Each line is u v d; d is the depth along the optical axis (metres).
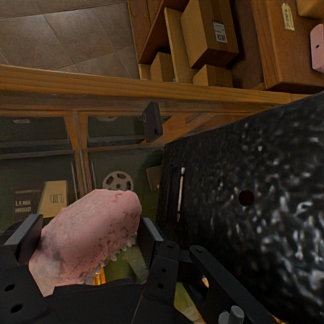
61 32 1.053
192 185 0.142
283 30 0.392
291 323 0.076
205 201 0.127
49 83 0.168
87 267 0.111
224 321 0.072
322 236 0.073
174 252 0.100
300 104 0.089
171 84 0.227
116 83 0.196
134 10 1.079
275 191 0.090
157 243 0.111
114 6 1.218
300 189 0.082
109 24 1.187
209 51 0.722
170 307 0.056
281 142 0.093
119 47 1.197
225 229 0.109
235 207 0.107
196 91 0.243
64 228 0.109
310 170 0.080
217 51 0.733
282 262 0.082
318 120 0.082
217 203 0.118
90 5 1.148
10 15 0.959
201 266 0.094
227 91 0.269
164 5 0.791
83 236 0.102
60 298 0.061
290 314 0.077
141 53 1.073
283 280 0.081
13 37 0.951
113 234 0.117
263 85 0.418
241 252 0.098
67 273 0.104
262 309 0.073
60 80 0.172
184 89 0.234
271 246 0.087
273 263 0.085
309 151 0.082
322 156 0.078
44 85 0.166
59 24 1.054
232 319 0.068
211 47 0.708
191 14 0.751
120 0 1.243
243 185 0.105
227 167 0.117
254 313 0.070
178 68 0.788
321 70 0.419
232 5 0.847
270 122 0.099
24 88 0.159
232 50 0.760
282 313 0.079
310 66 0.424
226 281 0.084
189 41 0.789
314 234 0.075
